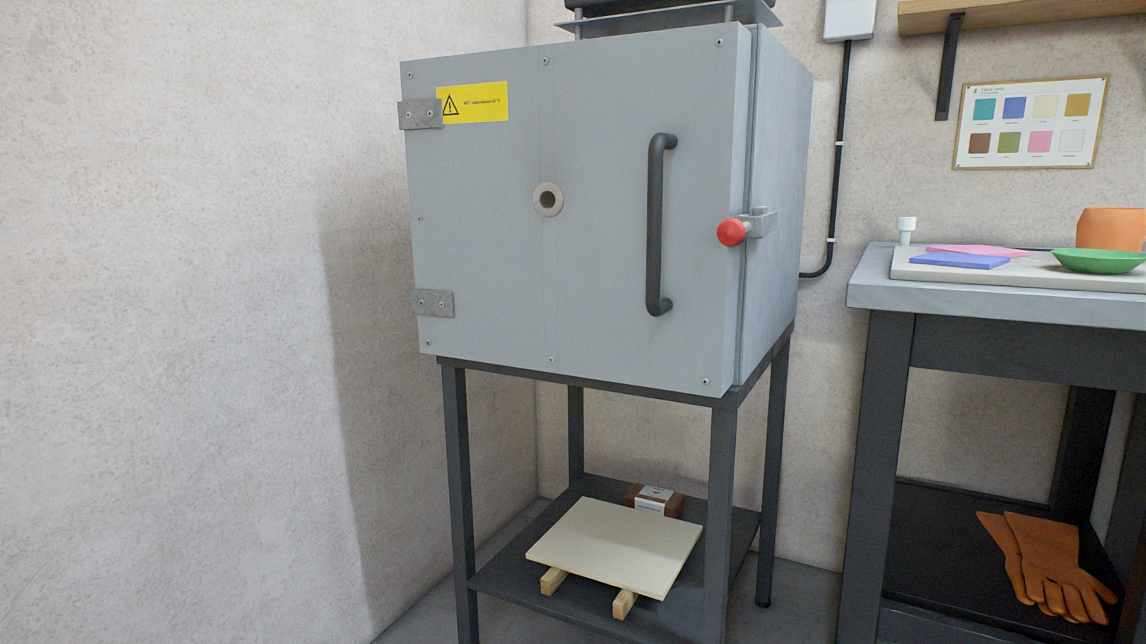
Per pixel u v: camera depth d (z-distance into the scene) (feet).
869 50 4.120
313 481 3.700
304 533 3.680
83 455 2.613
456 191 2.999
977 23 3.674
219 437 3.144
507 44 4.988
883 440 2.925
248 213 3.161
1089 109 3.664
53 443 2.514
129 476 2.783
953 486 4.453
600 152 2.618
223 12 2.946
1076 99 3.682
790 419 4.891
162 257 2.813
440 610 4.594
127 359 2.727
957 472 4.422
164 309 2.844
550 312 2.901
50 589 2.556
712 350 2.578
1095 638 2.895
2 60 2.255
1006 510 3.992
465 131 2.902
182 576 3.047
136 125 2.665
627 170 2.581
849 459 4.748
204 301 3.005
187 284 2.925
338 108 3.589
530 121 2.737
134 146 2.666
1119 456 3.968
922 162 4.118
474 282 3.066
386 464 4.239
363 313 3.916
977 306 2.537
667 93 2.438
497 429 5.429
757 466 5.100
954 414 4.351
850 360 4.592
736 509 4.574
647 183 2.368
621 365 2.789
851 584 3.143
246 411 3.263
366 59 3.734
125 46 2.598
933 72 3.985
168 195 2.809
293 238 3.410
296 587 3.668
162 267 2.818
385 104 3.904
